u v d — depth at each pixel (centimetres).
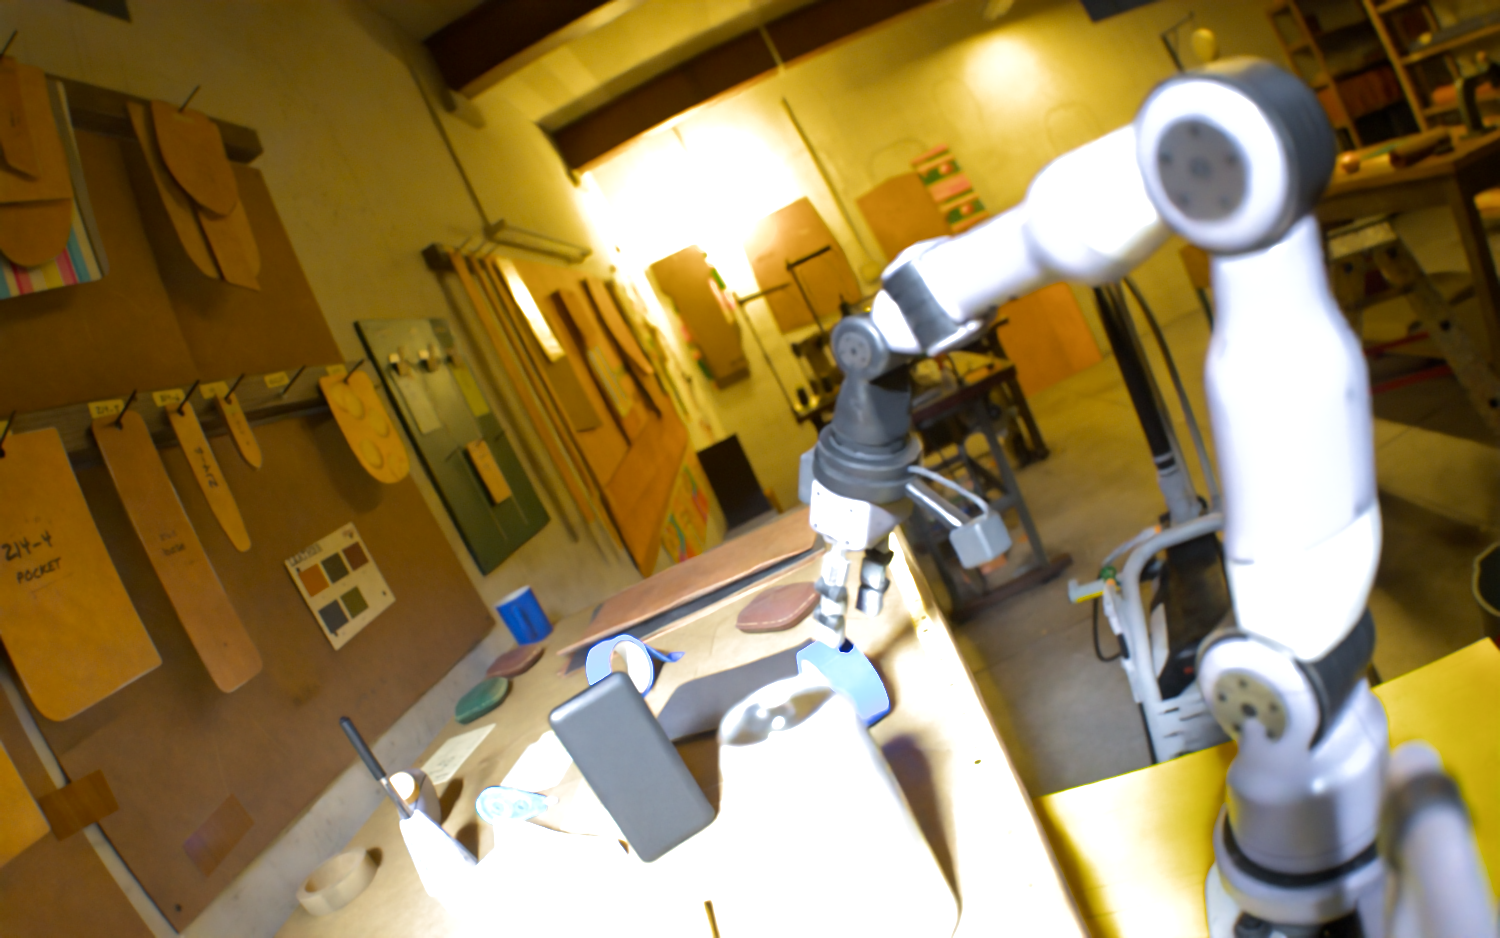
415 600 132.1
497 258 260.3
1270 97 19.5
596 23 285.6
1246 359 24.4
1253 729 30.1
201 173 103.6
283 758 85.7
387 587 125.1
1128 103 509.9
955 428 347.8
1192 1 485.4
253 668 82.1
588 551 224.7
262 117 141.5
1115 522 283.0
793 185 541.7
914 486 47.6
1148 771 57.5
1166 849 48.5
